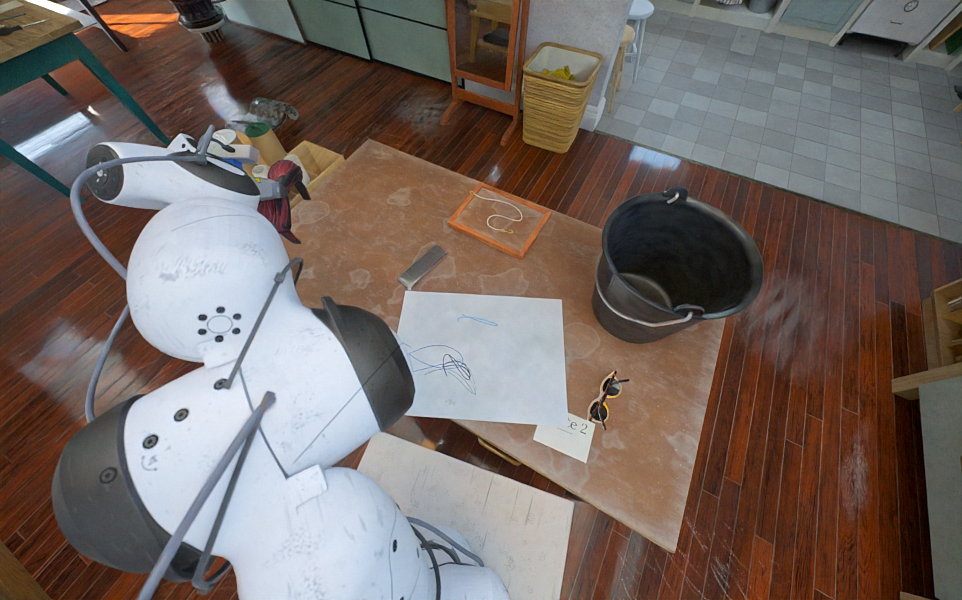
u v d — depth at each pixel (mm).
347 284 959
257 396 217
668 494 699
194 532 197
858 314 1715
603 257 735
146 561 190
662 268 894
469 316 903
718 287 747
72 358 1654
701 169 2246
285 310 255
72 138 2493
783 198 2109
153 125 2314
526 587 654
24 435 1483
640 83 2744
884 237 1951
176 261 216
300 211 1098
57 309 1789
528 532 697
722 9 3165
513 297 930
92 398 362
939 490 1195
